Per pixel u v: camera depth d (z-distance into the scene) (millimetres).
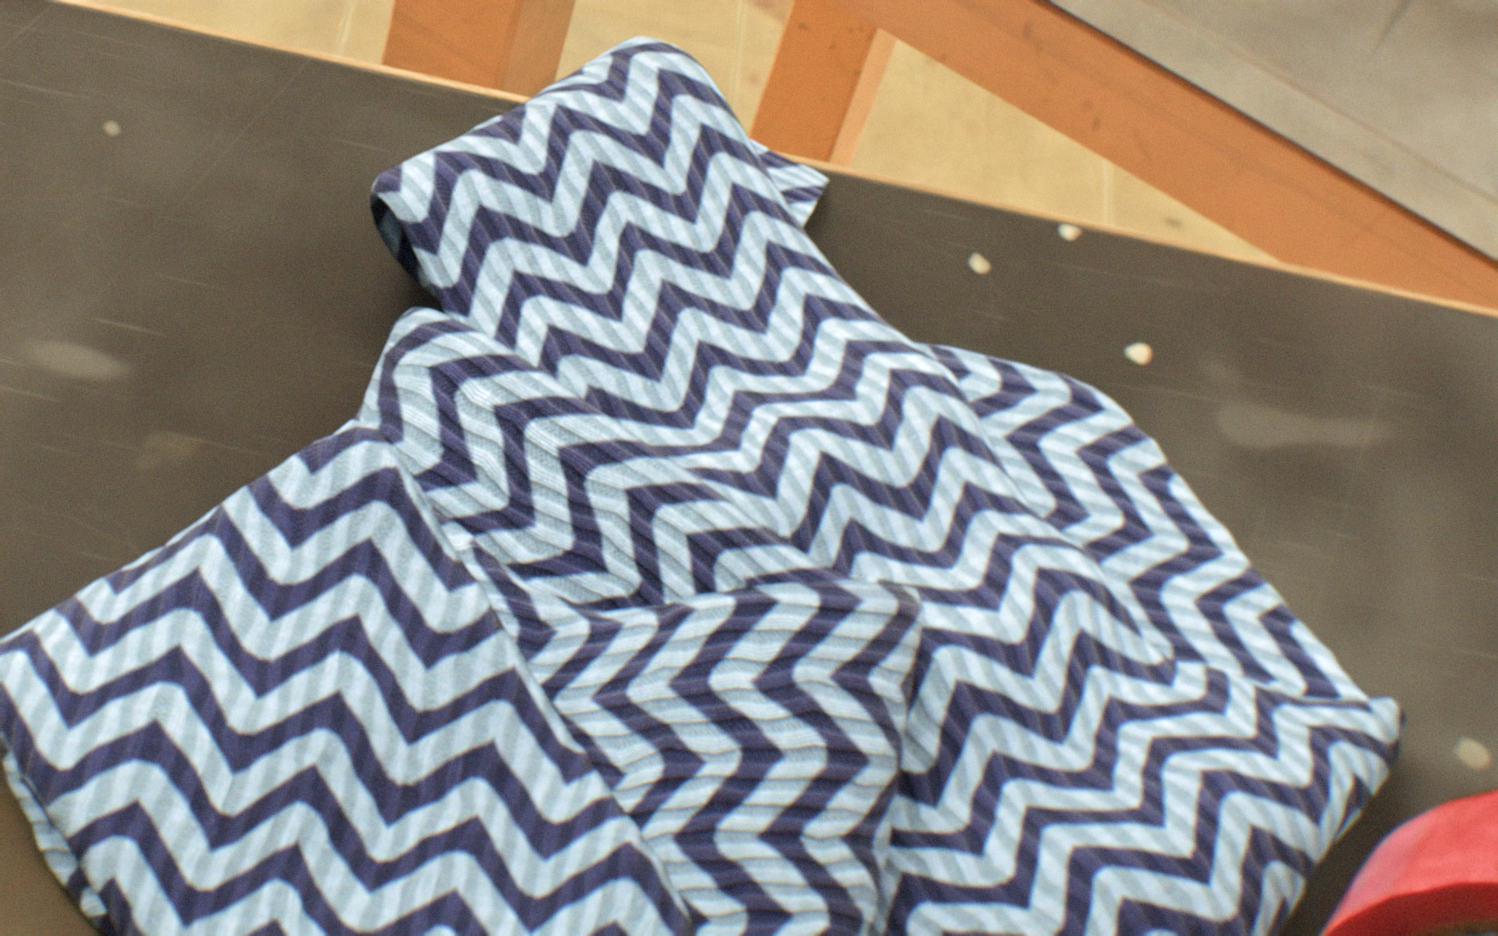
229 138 520
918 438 477
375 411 462
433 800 419
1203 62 672
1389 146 653
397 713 423
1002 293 522
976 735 441
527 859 415
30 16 534
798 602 429
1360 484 503
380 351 492
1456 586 489
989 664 446
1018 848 427
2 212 501
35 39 530
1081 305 523
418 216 487
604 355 485
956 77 1867
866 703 424
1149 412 507
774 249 509
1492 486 507
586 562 449
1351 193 668
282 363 487
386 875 412
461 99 536
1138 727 446
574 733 430
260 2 1819
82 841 405
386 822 416
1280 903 422
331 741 419
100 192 507
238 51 536
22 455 466
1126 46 687
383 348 492
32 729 414
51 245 497
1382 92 662
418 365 462
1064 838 427
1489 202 644
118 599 429
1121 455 492
